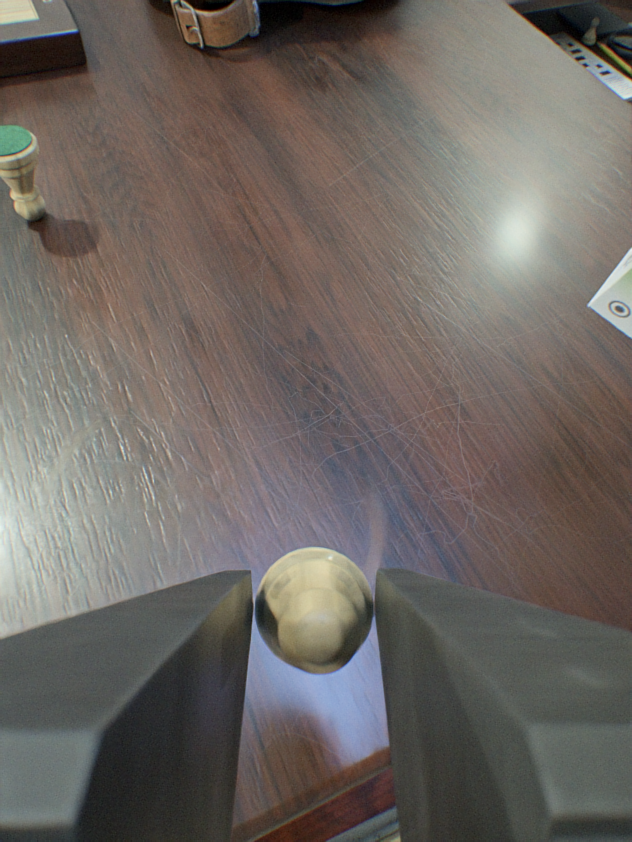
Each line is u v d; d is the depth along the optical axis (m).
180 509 0.223
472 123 0.368
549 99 0.387
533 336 0.278
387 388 0.258
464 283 0.294
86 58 0.382
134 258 0.291
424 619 0.071
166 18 0.414
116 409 0.245
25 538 0.214
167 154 0.335
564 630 0.064
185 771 0.061
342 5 0.439
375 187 0.330
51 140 0.336
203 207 0.313
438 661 0.063
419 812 0.075
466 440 0.246
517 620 0.070
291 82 0.381
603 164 0.353
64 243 0.293
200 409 0.247
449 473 0.238
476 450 0.244
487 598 0.086
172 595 0.091
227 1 0.423
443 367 0.266
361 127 0.359
